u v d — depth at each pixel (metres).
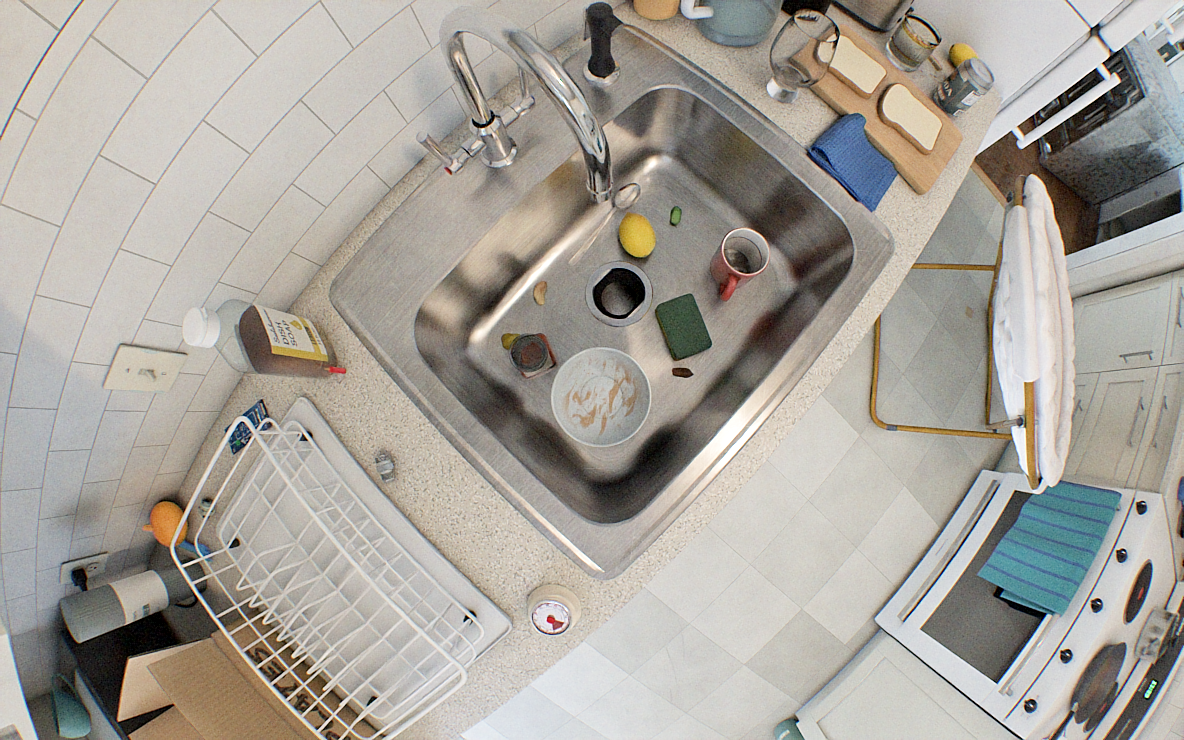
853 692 1.127
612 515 0.537
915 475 1.392
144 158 0.211
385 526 0.500
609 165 0.343
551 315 0.724
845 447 1.408
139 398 0.347
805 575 1.363
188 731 0.317
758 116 0.555
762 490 1.397
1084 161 1.267
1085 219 1.506
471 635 0.485
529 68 0.260
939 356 1.436
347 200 0.494
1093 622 0.499
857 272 0.533
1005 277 0.773
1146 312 0.849
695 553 1.378
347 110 0.386
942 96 0.535
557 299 0.727
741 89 0.565
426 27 0.377
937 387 1.424
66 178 0.142
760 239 0.644
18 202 0.102
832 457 1.405
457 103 0.521
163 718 0.293
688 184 0.742
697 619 1.353
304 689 0.432
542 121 0.557
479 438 0.516
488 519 0.508
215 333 0.319
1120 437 0.783
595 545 0.502
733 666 1.330
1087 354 1.129
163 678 0.237
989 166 1.525
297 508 0.502
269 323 0.405
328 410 0.522
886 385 1.428
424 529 0.507
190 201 0.287
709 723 1.302
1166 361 0.673
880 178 0.535
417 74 0.426
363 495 0.504
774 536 1.380
